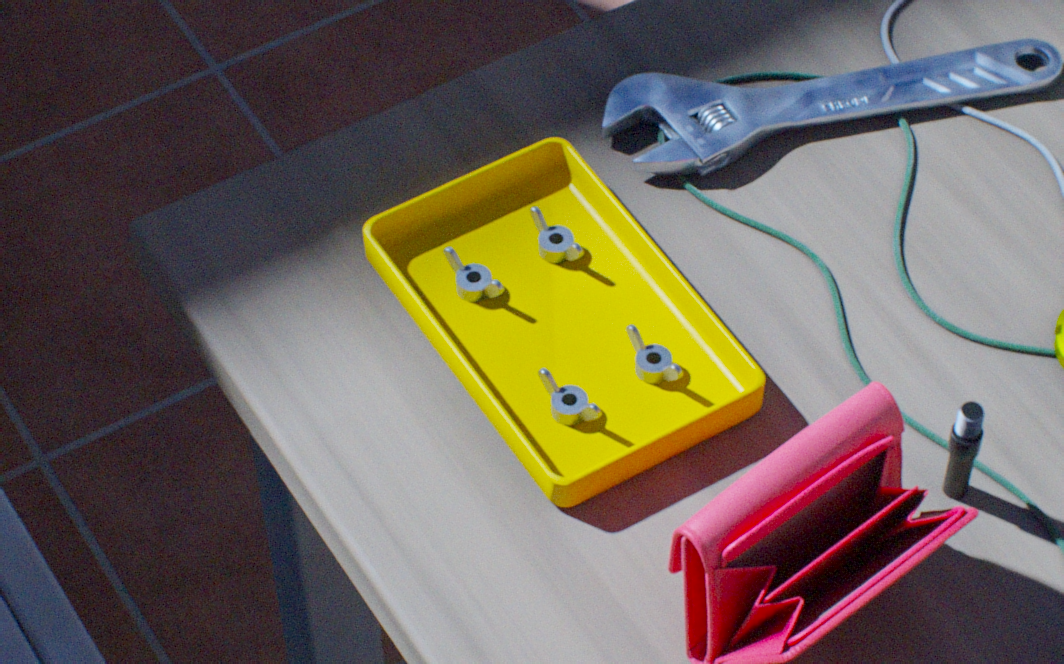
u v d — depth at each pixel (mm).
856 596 910
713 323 1040
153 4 2239
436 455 1024
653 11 1175
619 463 1001
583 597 983
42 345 2011
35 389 1985
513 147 1124
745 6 1176
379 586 988
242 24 2224
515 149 1124
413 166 1118
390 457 1024
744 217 1095
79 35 2217
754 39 1164
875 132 1129
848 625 975
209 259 1087
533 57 1158
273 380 1048
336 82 2181
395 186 1111
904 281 1074
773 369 1050
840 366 1050
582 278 1074
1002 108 1137
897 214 1096
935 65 1141
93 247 2072
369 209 1103
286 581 1292
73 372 1995
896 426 944
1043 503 1009
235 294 1075
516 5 2236
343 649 1329
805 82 1133
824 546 964
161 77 2186
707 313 1042
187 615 1860
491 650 969
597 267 1078
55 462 1943
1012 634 972
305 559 1247
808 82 1133
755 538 917
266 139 2142
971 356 1053
